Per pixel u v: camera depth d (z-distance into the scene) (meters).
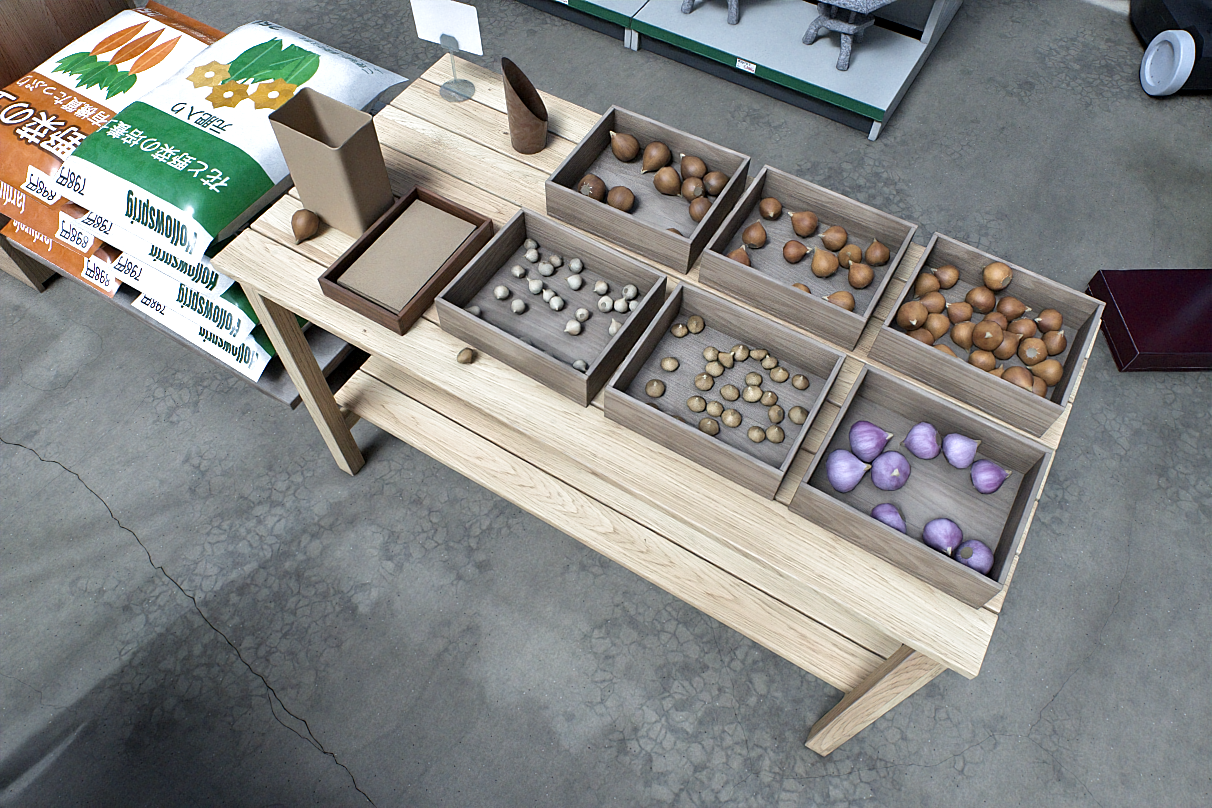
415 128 1.545
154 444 2.025
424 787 1.625
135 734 1.670
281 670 1.741
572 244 1.327
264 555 1.876
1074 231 2.445
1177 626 1.815
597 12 2.828
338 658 1.756
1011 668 1.762
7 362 2.148
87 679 1.726
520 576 1.858
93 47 1.896
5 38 1.906
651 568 1.661
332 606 1.816
